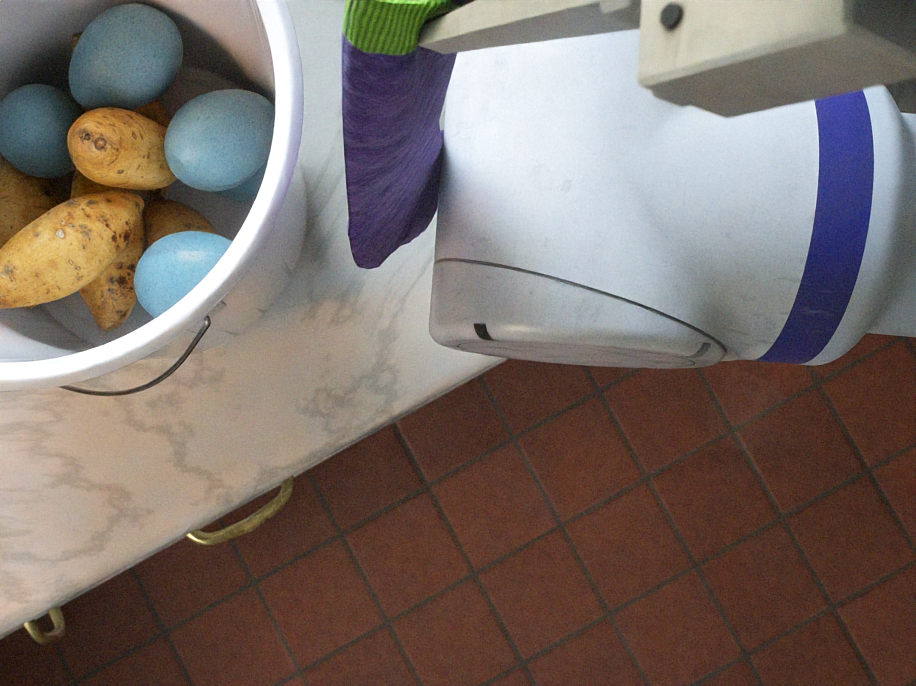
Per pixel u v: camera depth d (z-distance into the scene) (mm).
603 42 519
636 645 1672
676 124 521
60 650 1671
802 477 1689
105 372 527
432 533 1683
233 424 785
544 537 1683
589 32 328
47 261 666
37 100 702
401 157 473
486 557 1681
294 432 785
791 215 520
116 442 785
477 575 1679
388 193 508
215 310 538
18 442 785
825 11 236
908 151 535
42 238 667
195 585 1678
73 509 781
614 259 512
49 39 734
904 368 1700
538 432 1693
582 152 516
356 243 529
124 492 782
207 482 783
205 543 913
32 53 737
